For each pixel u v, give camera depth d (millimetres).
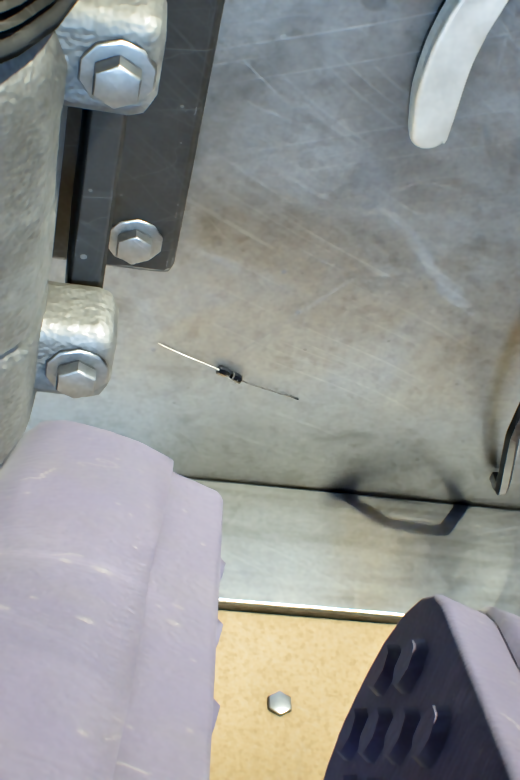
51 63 311
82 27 314
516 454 588
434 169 474
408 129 456
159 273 505
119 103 322
